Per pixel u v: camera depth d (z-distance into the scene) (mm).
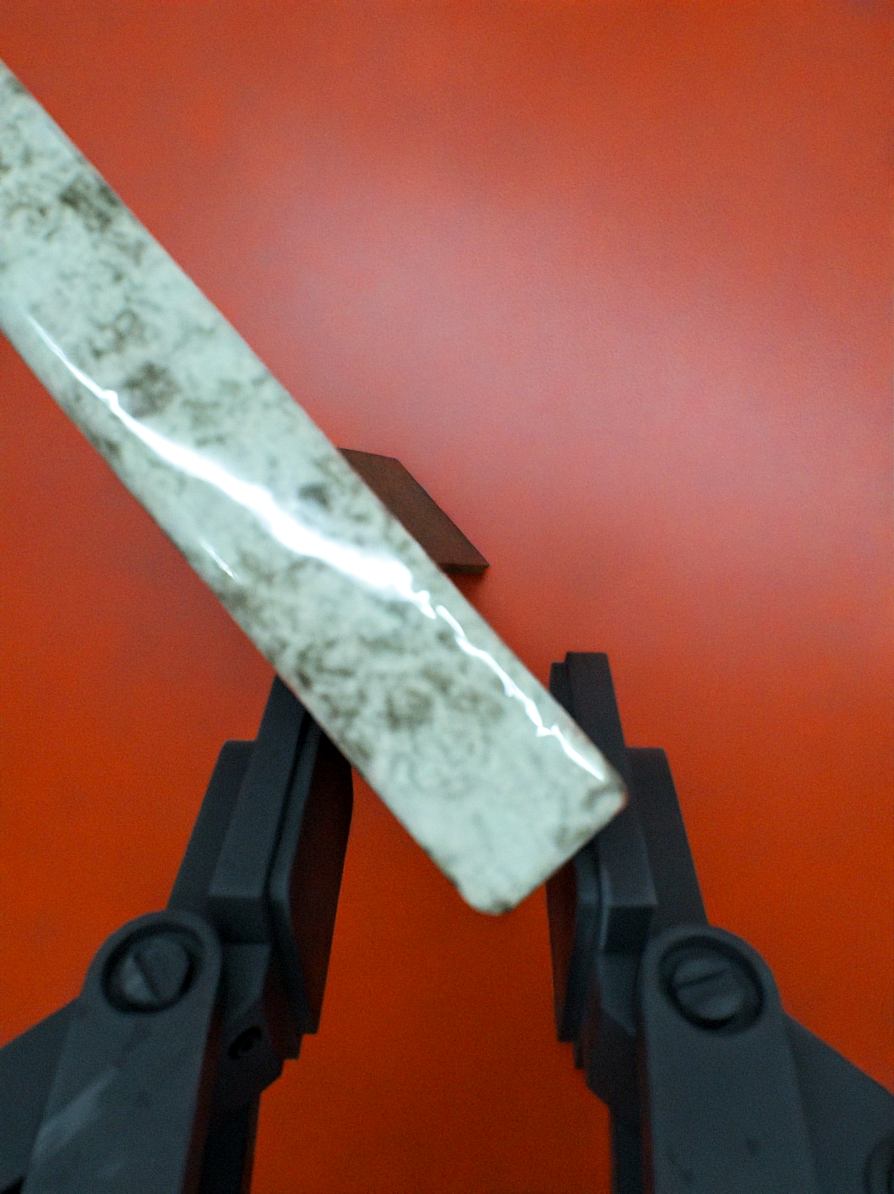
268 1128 178
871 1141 67
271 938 82
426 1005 175
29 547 191
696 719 170
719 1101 65
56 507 191
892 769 164
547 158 179
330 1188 175
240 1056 80
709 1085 66
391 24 185
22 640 190
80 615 189
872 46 171
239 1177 80
